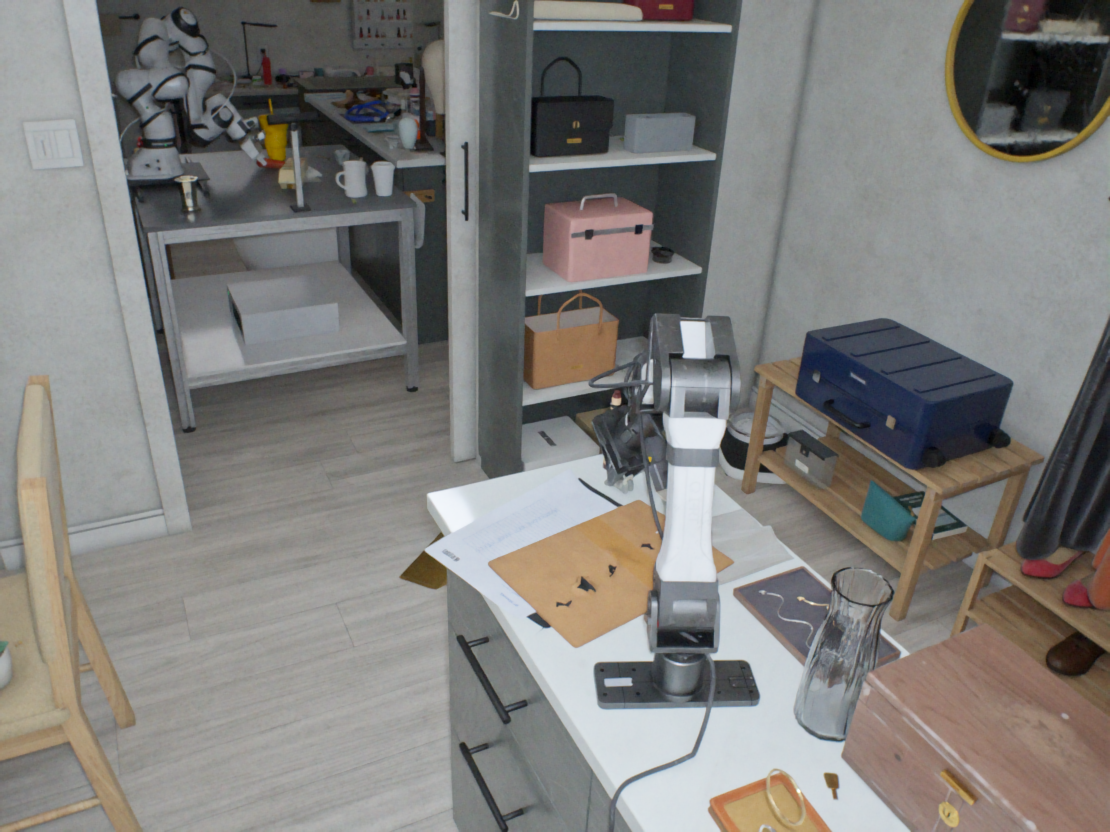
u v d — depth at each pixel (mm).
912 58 2615
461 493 1428
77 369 2366
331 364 3399
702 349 1048
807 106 3047
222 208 3077
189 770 1955
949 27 2479
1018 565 2292
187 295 3819
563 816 1177
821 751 999
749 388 3611
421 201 3720
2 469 2391
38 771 1924
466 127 2604
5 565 2505
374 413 3453
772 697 1070
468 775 1605
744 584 1259
